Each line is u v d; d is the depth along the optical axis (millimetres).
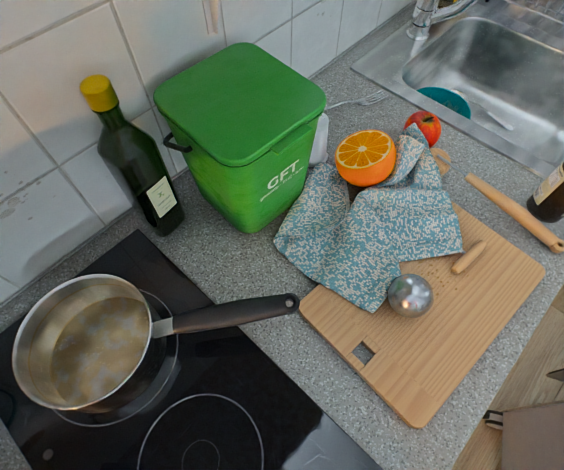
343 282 545
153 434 465
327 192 637
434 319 526
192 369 503
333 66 823
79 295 511
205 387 491
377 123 736
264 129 445
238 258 591
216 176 492
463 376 488
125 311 538
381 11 859
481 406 484
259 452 455
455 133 722
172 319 459
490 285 551
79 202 547
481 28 919
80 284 491
